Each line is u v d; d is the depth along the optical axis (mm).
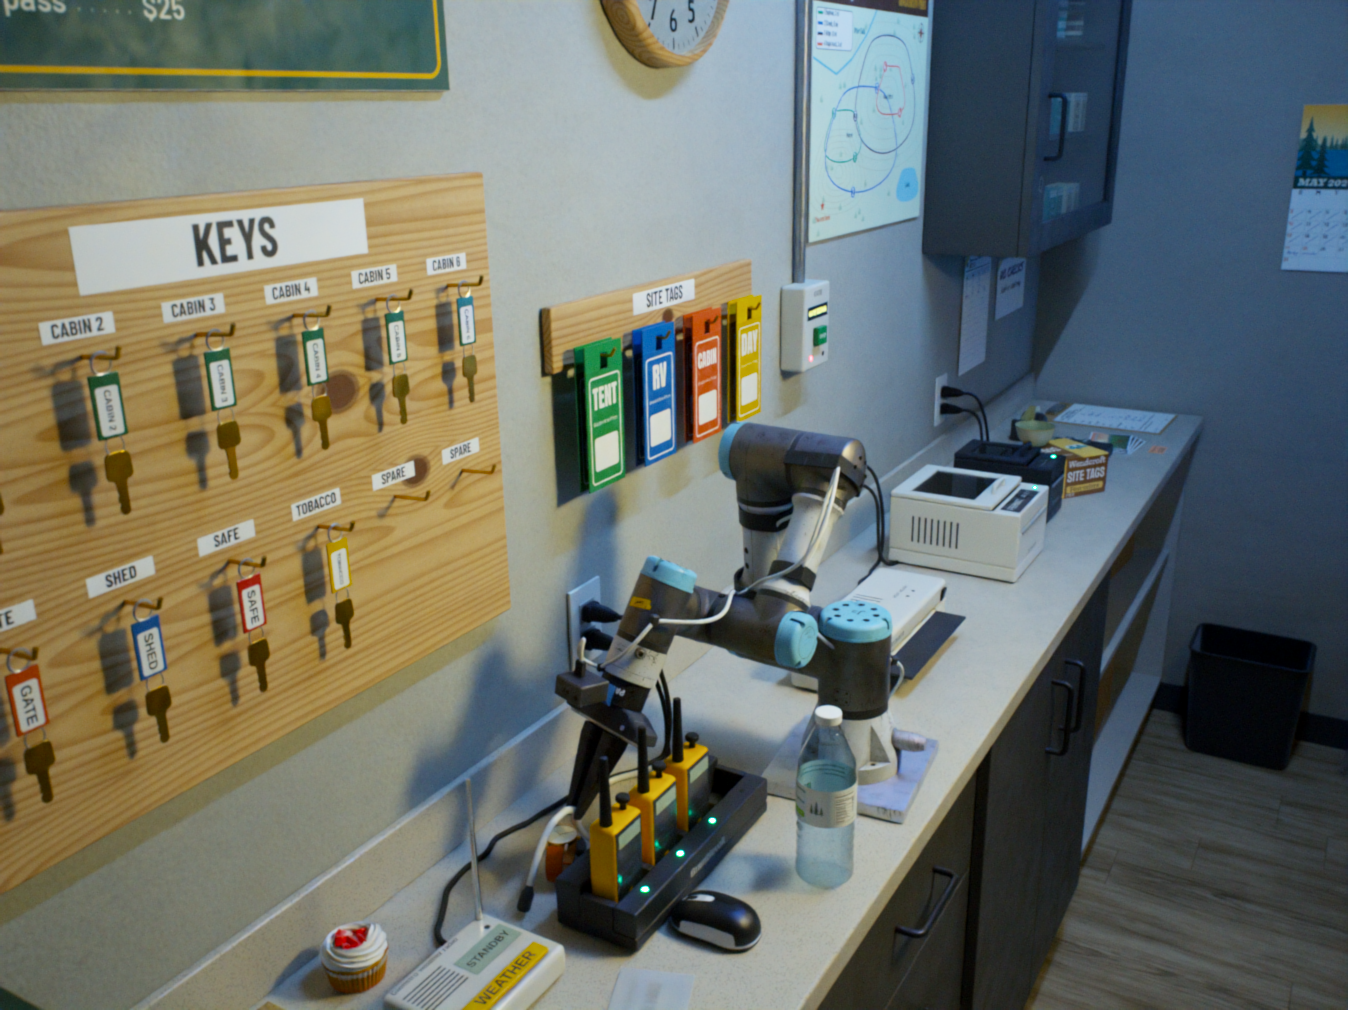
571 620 1563
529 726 1526
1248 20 2958
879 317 2369
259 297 1038
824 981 1200
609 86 1471
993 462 2455
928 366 2671
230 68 993
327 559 1124
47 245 868
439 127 1226
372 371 1168
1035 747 1965
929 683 1787
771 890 1322
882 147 2238
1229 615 3382
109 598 955
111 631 961
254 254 1026
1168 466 2819
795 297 1953
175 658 1018
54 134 881
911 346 2555
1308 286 3053
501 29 1286
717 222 1753
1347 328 3035
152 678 1001
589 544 1584
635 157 1543
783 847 1398
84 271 895
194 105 978
